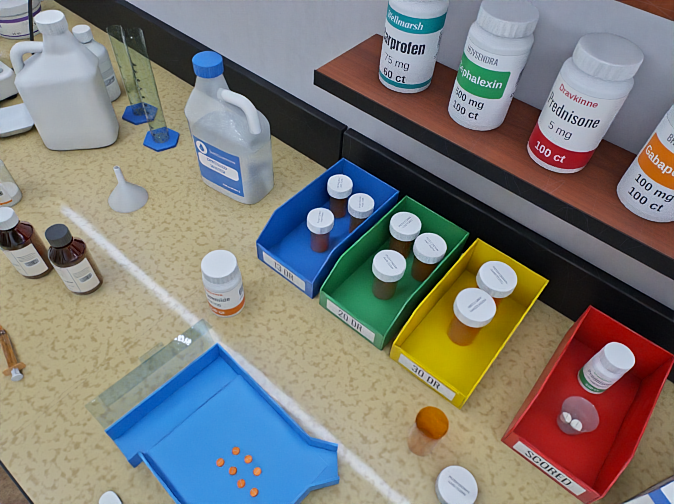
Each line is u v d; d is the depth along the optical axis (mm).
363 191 817
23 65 786
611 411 639
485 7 473
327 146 851
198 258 754
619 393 655
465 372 661
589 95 444
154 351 656
